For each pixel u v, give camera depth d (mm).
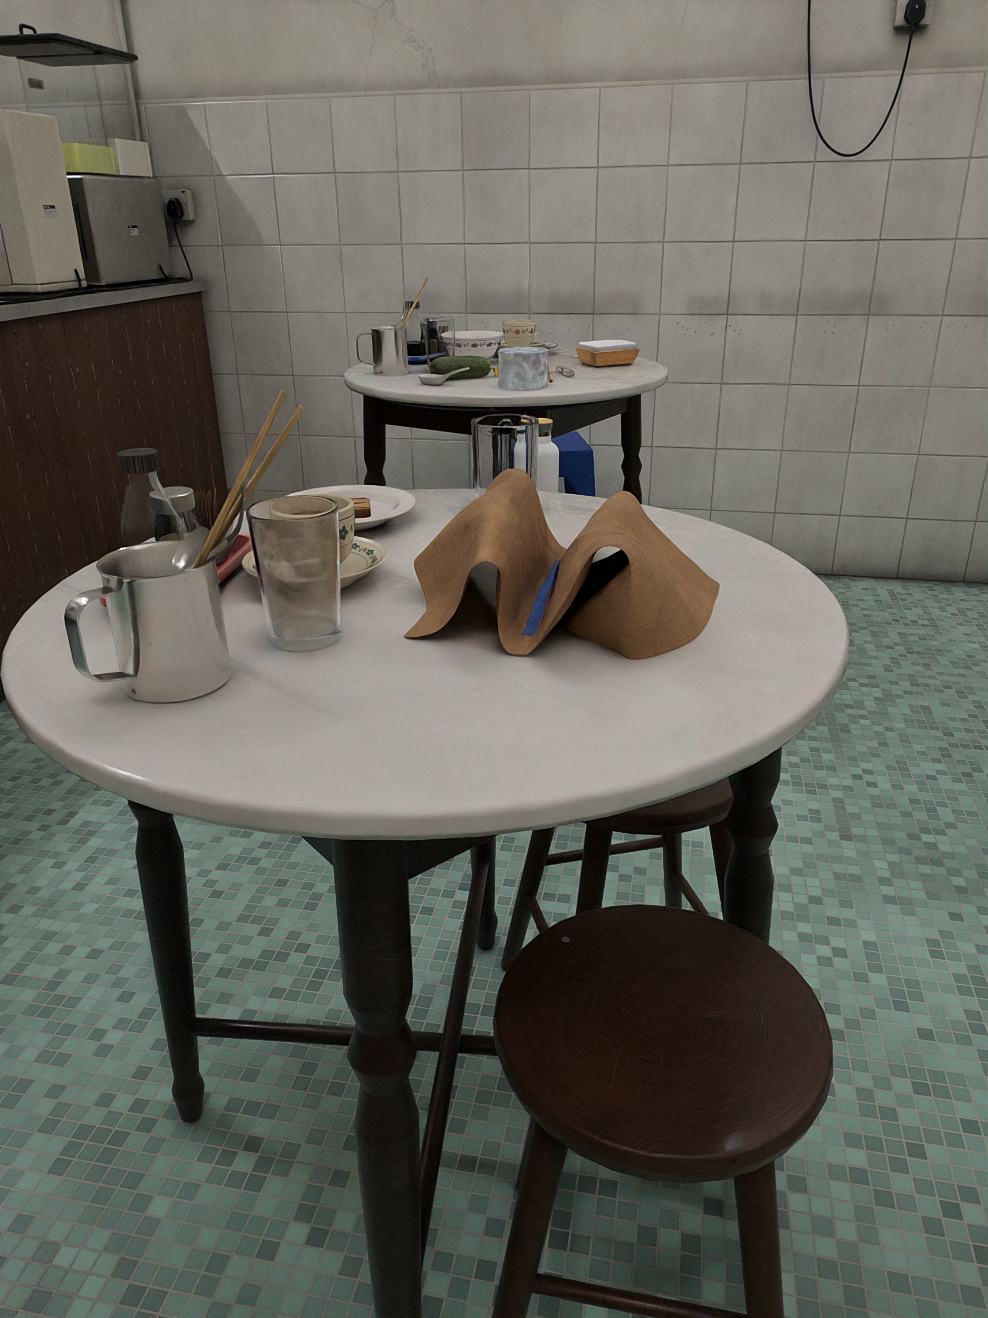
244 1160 1200
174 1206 1145
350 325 3082
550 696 712
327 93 2822
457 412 2091
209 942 1561
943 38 2480
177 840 1075
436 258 2945
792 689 717
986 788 1949
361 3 2710
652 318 2892
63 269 2513
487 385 2026
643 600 753
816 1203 1139
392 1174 744
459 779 608
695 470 3052
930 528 2982
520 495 884
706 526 1094
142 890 1086
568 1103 740
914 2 2413
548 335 2972
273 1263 1082
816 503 3020
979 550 2980
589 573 929
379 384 2055
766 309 2819
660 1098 743
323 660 774
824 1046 788
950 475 2906
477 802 584
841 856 1749
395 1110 729
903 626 2714
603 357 2234
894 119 2567
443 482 3237
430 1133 1011
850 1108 1259
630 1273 1067
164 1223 1126
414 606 880
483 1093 1286
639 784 604
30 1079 1318
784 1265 1073
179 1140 1227
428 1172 971
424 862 693
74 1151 1215
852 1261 1076
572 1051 786
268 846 1798
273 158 2921
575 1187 1161
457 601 787
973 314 2718
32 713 697
